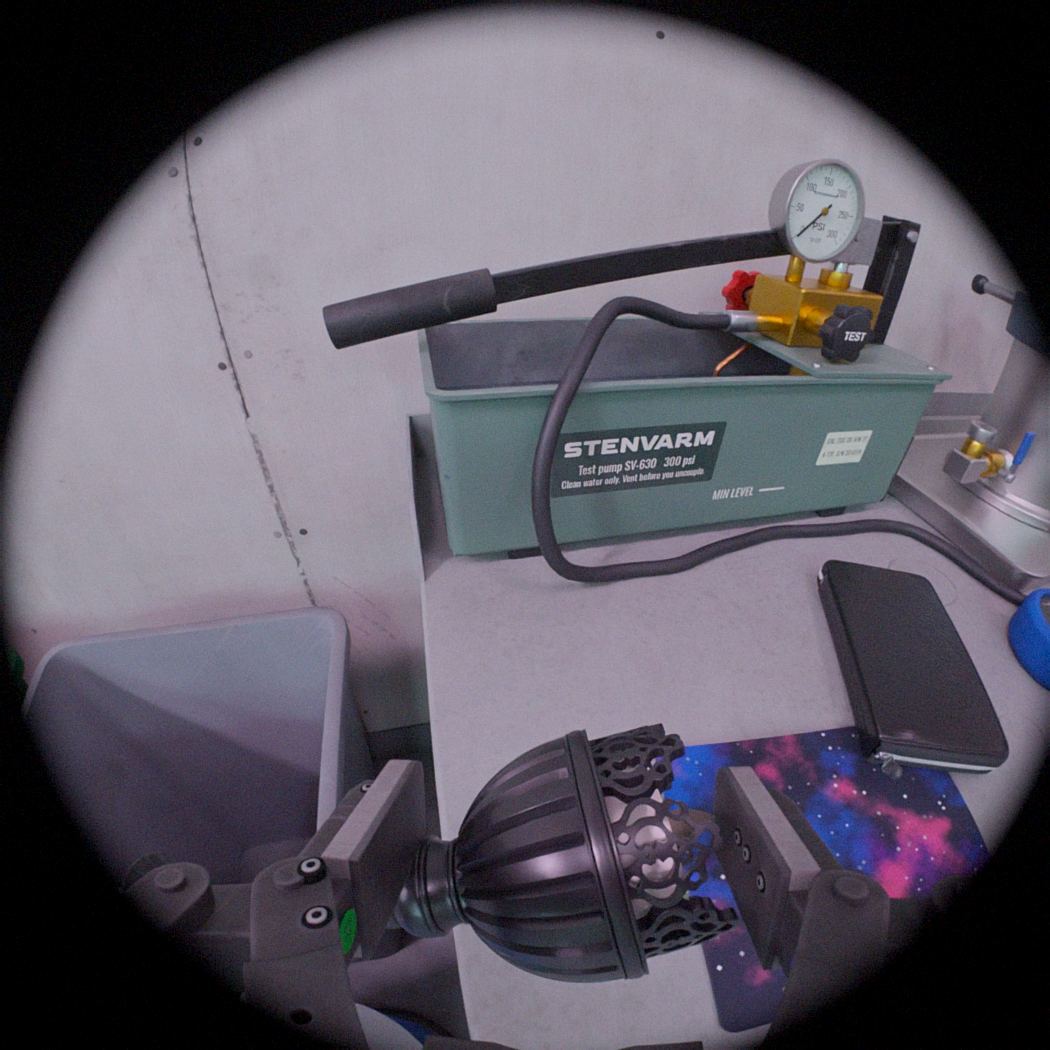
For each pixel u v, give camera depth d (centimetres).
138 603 56.0
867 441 38.2
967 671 26.8
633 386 29.7
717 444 34.6
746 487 38.1
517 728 26.3
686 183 42.3
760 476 37.7
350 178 36.1
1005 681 28.8
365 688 76.5
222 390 44.0
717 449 34.9
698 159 41.1
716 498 38.0
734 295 42.8
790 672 29.7
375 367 46.6
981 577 36.6
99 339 37.6
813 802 22.8
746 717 27.2
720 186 43.0
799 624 33.1
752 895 8.0
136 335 38.6
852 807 22.5
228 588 58.2
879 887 6.1
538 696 28.0
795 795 23.1
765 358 49.9
